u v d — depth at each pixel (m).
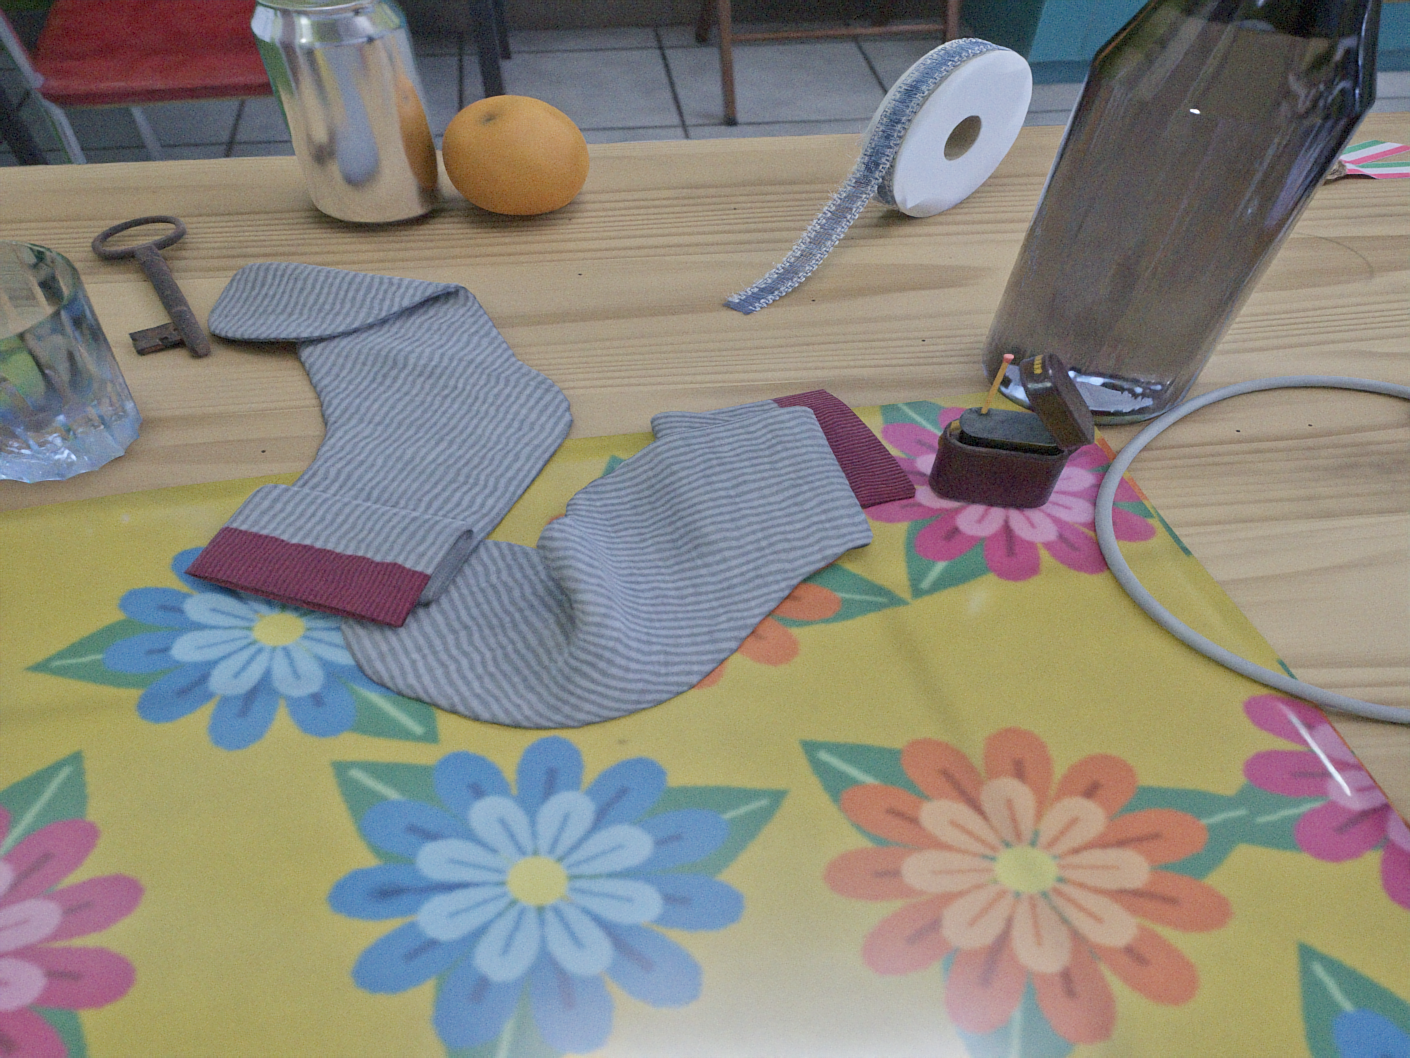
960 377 0.496
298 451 0.458
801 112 2.148
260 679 0.376
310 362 0.491
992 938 0.317
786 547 0.405
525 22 2.373
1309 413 0.482
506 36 2.246
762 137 0.648
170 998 0.303
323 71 0.489
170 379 0.489
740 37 2.036
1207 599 0.404
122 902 0.321
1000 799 0.347
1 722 0.362
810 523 0.409
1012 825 0.341
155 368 0.494
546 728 0.363
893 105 0.520
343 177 0.539
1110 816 0.344
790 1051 0.295
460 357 0.489
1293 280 0.551
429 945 0.314
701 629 0.387
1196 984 0.308
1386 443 0.469
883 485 0.438
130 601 0.398
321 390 0.480
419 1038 0.296
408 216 0.566
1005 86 0.544
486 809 0.343
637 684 0.366
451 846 0.334
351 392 0.478
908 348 0.510
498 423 0.465
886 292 0.541
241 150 2.023
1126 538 0.425
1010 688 0.376
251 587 0.392
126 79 1.294
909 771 0.354
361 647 0.381
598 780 0.350
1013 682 0.378
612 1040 0.296
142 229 0.572
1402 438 0.471
